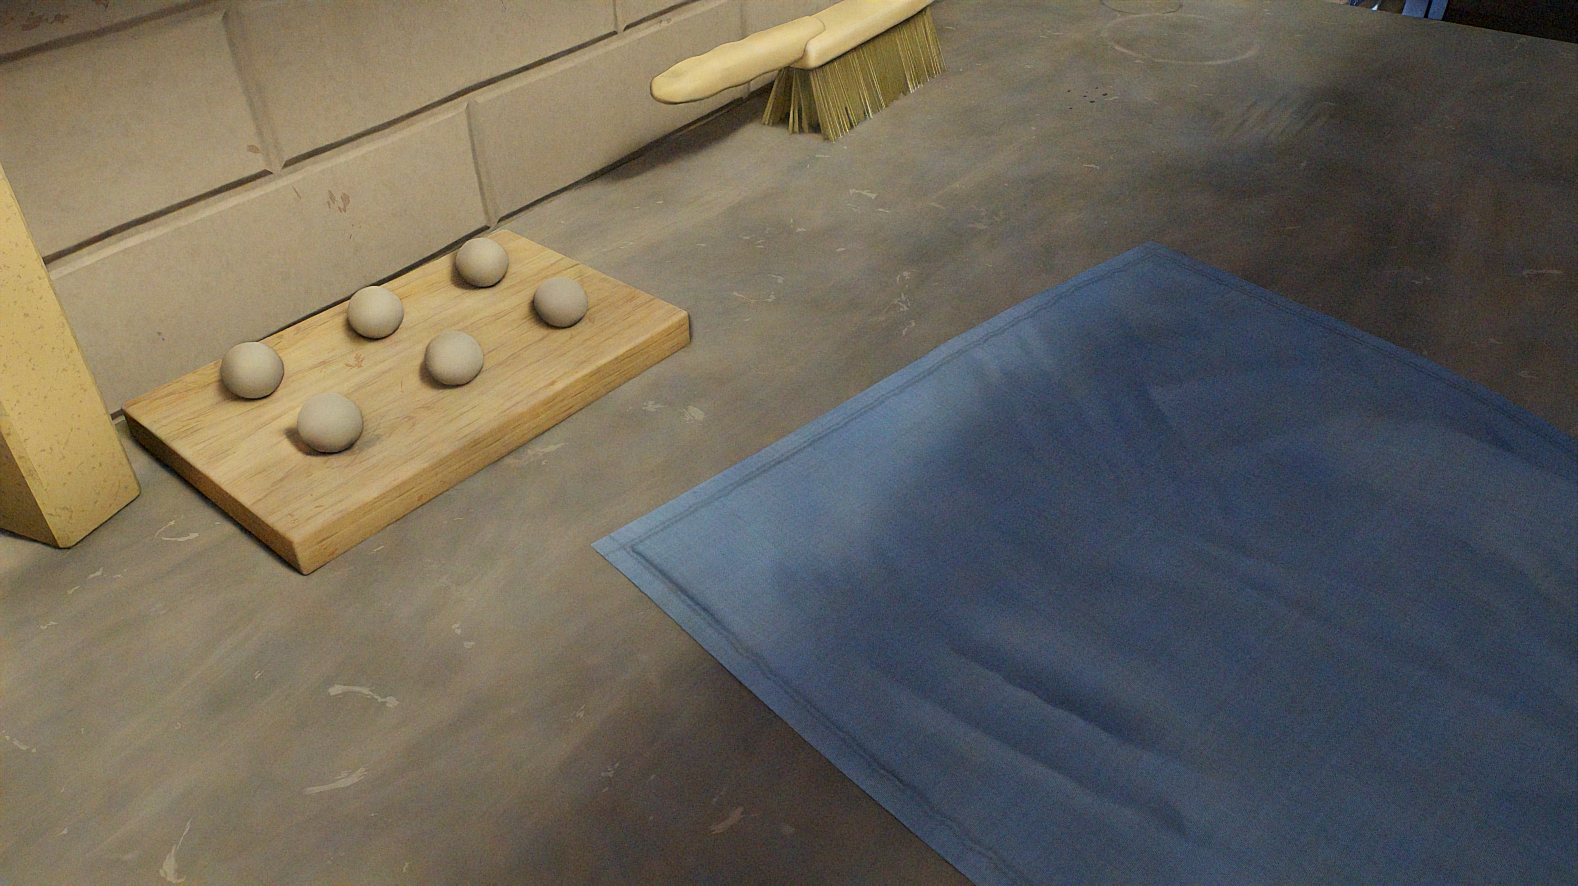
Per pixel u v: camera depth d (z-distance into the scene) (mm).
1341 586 413
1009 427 488
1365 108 757
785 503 452
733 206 657
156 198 486
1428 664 384
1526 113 747
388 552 435
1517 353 530
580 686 383
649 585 418
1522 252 604
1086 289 575
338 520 426
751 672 385
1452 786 346
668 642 397
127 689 384
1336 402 499
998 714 370
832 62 722
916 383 515
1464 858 327
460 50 583
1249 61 827
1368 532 435
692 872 328
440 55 575
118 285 485
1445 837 333
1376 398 501
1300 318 554
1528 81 790
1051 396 506
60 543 433
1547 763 352
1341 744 359
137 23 455
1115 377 512
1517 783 347
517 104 625
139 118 469
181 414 475
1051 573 420
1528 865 325
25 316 398
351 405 449
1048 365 525
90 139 456
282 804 348
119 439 447
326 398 445
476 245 542
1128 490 456
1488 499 436
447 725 371
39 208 450
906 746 360
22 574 428
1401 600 407
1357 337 540
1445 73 804
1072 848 331
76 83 445
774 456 475
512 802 348
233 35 488
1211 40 862
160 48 466
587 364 500
